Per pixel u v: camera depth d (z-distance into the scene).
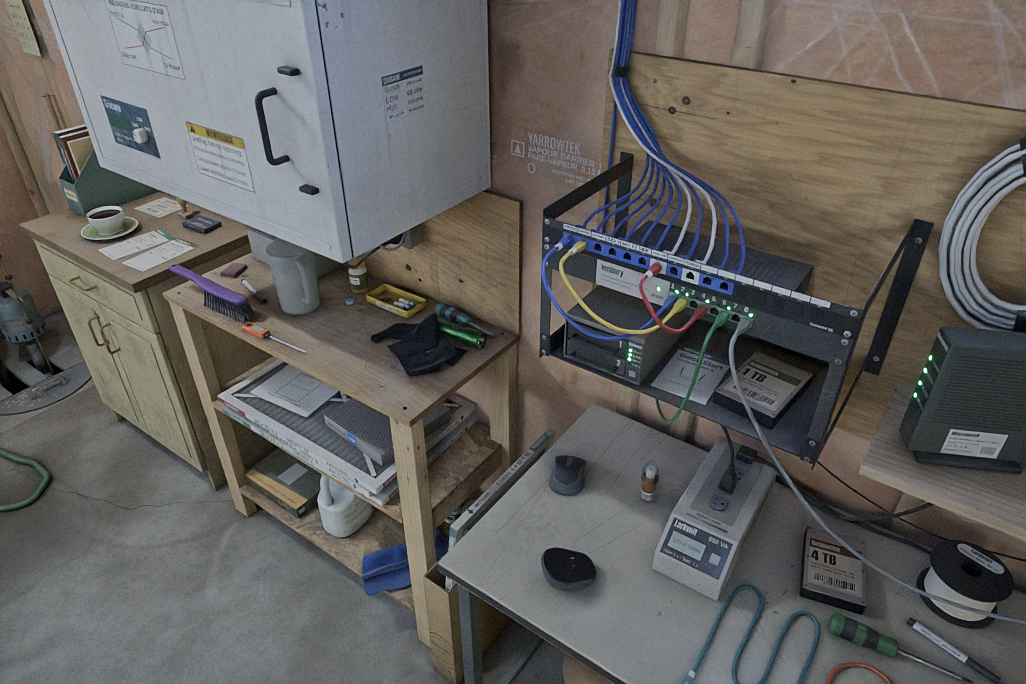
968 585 1.157
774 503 1.402
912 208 1.078
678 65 1.188
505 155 1.521
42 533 2.297
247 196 1.308
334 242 1.214
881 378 1.234
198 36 1.170
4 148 3.012
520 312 1.702
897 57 1.018
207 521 2.339
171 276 2.031
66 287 2.320
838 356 0.933
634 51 1.237
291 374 2.078
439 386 1.566
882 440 1.057
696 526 1.240
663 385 1.182
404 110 1.228
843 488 1.405
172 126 1.349
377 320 1.789
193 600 2.091
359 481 1.737
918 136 1.029
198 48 1.186
